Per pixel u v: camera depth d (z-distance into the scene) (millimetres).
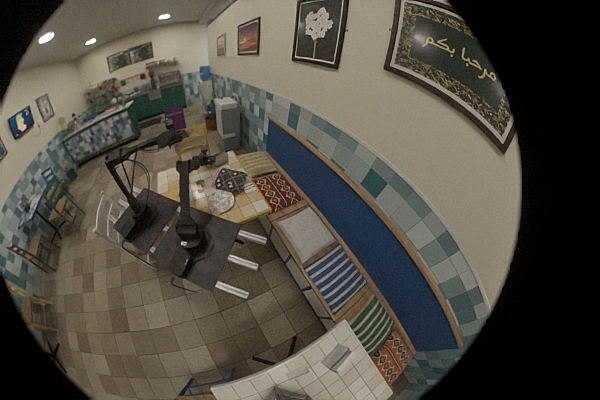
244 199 969
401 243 608
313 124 1107
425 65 248
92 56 1777
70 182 1940
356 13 365
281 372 329
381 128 624
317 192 1286
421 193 490
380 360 358
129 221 697
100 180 2027
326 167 1099
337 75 728
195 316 977
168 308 983
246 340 868
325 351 381
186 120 3639
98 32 1032
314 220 1156
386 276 729
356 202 916
